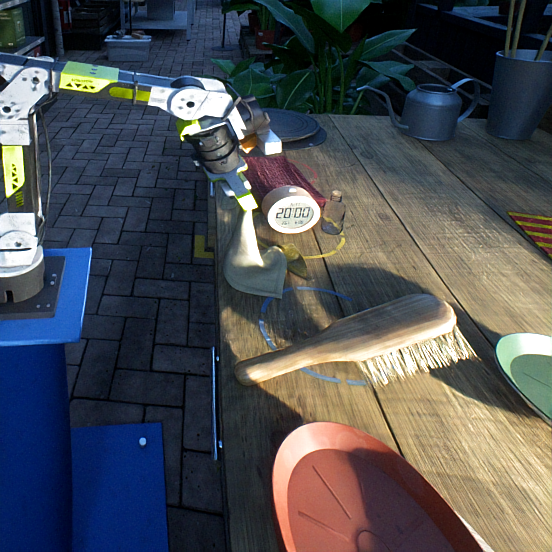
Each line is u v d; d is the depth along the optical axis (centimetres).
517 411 65.7
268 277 84.1
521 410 65.9
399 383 66.9
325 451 56.9
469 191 114.2
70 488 103.5
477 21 226.8
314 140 141.0
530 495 59.0
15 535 96.9
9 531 96.9
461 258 91.1
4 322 77.9
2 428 89.1
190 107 68.3
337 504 53.3
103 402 143.9
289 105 200.7
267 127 70.6
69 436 99.1
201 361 156.3
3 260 78.0
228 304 79.2
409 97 143.5
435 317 64.8
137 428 136.0
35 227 78.6
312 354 65.0
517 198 111.7
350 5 162.4
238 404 63.3
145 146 313.0
